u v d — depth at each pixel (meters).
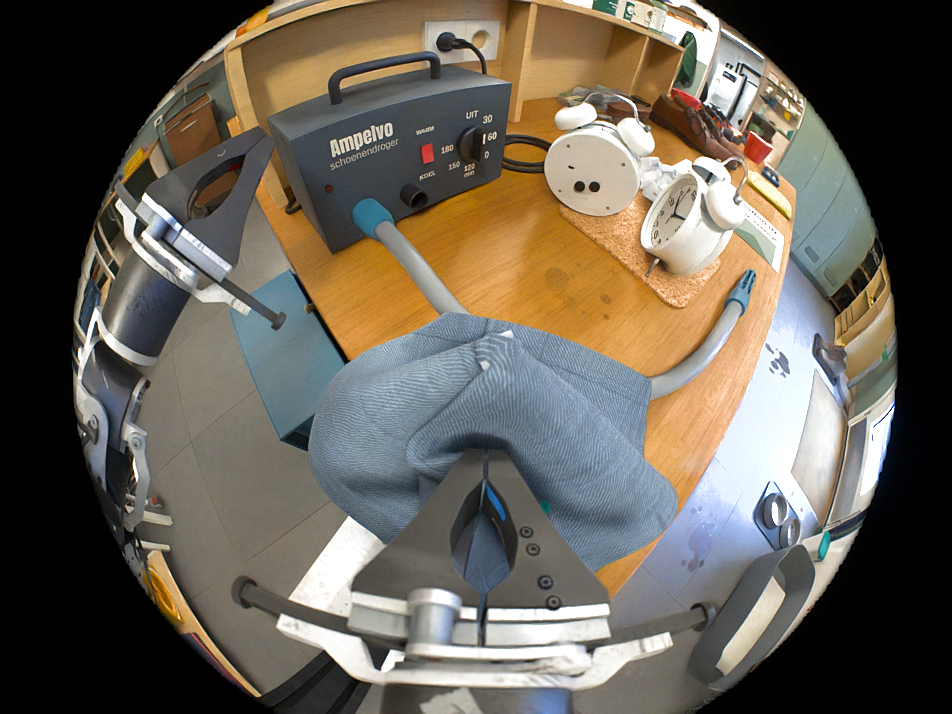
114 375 0.091
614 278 0.321
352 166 0.241
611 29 0.488
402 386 0.156
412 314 0.279
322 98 0.233
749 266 0.372
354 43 0.257
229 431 1.026
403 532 0.100
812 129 0.961
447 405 0.157
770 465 1.111
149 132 0.729
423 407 0.158
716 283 0.340
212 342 1.202
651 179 0.411
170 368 1.111
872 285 1.108
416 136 0.259
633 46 0.496
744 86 3.413
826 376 1.411
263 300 0.439
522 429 0.157
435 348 0.245
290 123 0.201
